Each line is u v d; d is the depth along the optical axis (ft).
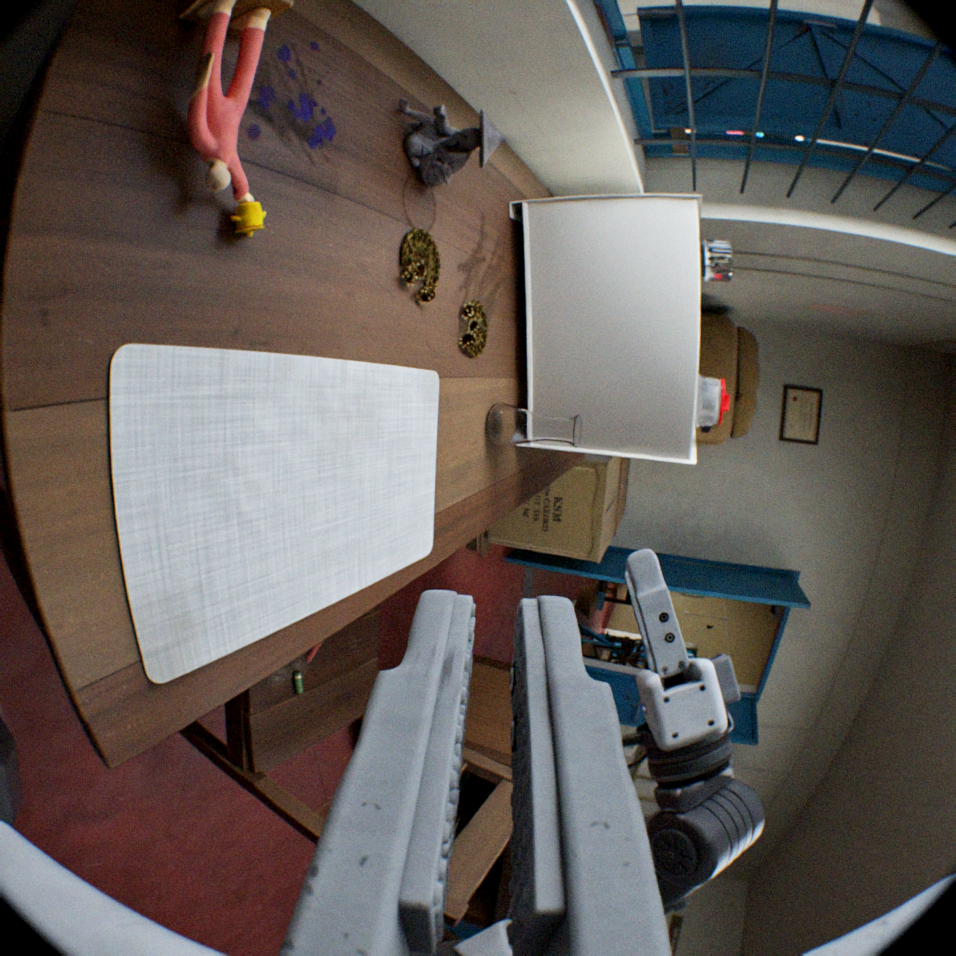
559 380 2.434
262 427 1.050
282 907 3.994
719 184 2.882
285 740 2.469
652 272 2.039
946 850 2.495
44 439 0.572
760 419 8.416
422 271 1.580
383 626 6.017
